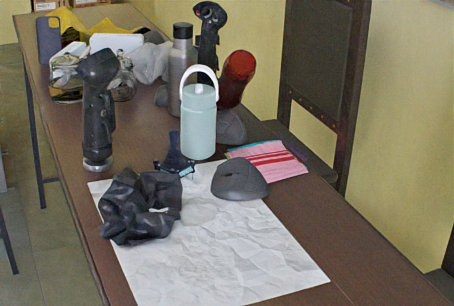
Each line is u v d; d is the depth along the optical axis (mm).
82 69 1064
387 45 1935
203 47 1464
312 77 2133
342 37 1911
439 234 1828
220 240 999
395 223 2047
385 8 1907
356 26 1833
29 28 2072
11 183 2813
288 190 1150
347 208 1100
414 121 1870
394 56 1910
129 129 1360
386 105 1997
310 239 1010
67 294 2139
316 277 920
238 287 894
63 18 1706
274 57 2715
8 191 2747
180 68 1365
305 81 2185
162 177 1081
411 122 1885
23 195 2724
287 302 867
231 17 3091
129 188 1015
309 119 2510
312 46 2097
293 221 1057
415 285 904
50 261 2305
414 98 1851
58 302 2096
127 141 1307
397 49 1889
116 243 969
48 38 1698
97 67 1067
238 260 953
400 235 2028
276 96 2761
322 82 2075
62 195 2742
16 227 2494
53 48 1713
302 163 1248
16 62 4350
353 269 939
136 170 1196
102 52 1089
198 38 1492
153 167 1210
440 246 1830
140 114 1434
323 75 2061
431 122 1792
